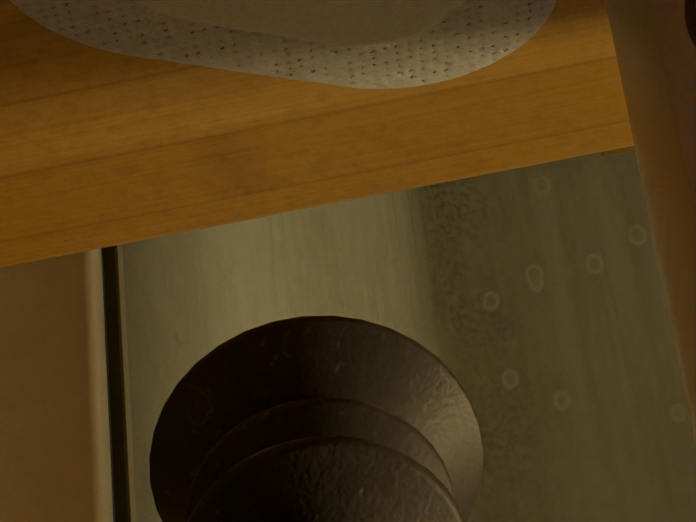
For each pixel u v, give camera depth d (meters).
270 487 0.139
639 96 0.246
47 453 0.408
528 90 0.308
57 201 0.320
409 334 1.231
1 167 0.310
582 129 0.320
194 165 0.316
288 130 0.310
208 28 0.284
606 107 0.315
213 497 0.140
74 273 0.427
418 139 0.317
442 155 0.322
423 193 1.471
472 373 1.418
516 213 1.486
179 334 0.630
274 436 0.144
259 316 0.766
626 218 1.468
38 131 0.302
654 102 0.241
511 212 1.487
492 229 1.483
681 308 0.232
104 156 0.310
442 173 0.327
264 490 0.139
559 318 1.439
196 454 0.150
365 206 1.143
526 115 0.315
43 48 0.284
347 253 1.034
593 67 0.305
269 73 0.295
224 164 0.316
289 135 0.311
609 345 1.422
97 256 0.433
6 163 0.309
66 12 0.277
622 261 1.452
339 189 0.327
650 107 0.242
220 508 0.140
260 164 0.318
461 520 0.142
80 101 0.297
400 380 0.150
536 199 1.489
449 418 0.152
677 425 1.384
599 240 1.464
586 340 1.427
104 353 0.423
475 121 0.314
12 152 0.306
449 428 0.152
